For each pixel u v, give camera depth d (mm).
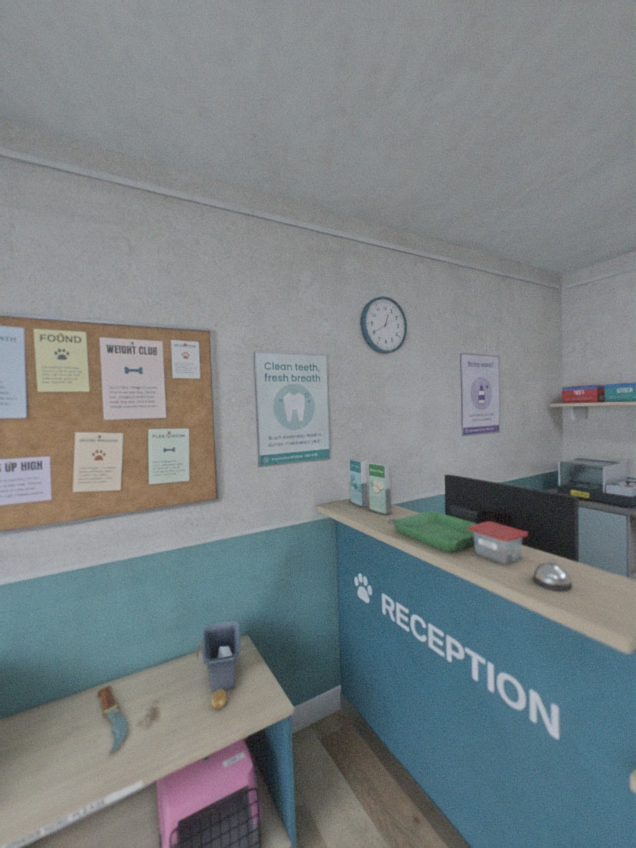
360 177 1563
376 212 1849
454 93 1156
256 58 1019
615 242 2301
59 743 1114
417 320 2114
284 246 1697
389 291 2009
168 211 1450
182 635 1505
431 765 1343
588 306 2704
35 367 1242
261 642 1676
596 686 861
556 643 935
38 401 1248
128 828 1289
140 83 1084
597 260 2590
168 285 1455
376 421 1981
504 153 1443
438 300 2195
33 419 1242
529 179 1617
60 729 1163
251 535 1643
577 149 1434
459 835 1237
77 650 1326
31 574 1256
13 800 952
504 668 1066
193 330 1493
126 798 1390
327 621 1850
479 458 2407
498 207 1841
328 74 1075
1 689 1223
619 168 1561
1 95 1108
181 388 1474
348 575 1764
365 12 910
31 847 1242
